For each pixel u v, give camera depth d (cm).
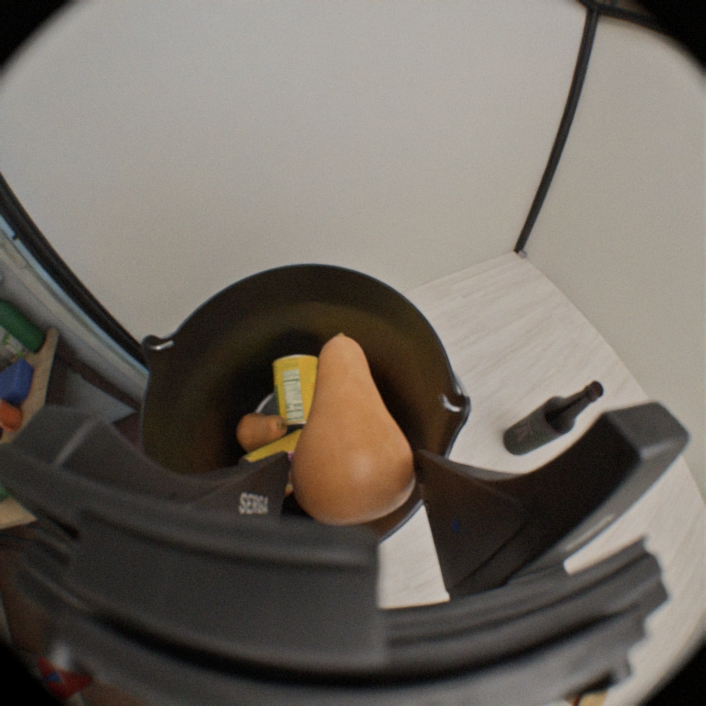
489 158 39.3
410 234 47.7
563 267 56.8
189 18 10.1
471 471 8.0
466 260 62.5
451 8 15.5
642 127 21.5
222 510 6.3
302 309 39.0
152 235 26.5
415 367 33.0
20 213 13.0
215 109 19.3
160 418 27.0
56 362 67.4
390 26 17.1
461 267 63.9
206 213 28.4
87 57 7.7
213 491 6.0
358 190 35.9
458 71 24.0
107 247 23.8
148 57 11.3
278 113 22.7
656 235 30.3
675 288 30.2
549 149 41.5
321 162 30.1
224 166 25.0
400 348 34.9
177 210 26.0
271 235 35.7
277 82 19.6
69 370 84.8
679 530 25.7
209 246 32.1
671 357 35.0
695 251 23.3
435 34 18.8
